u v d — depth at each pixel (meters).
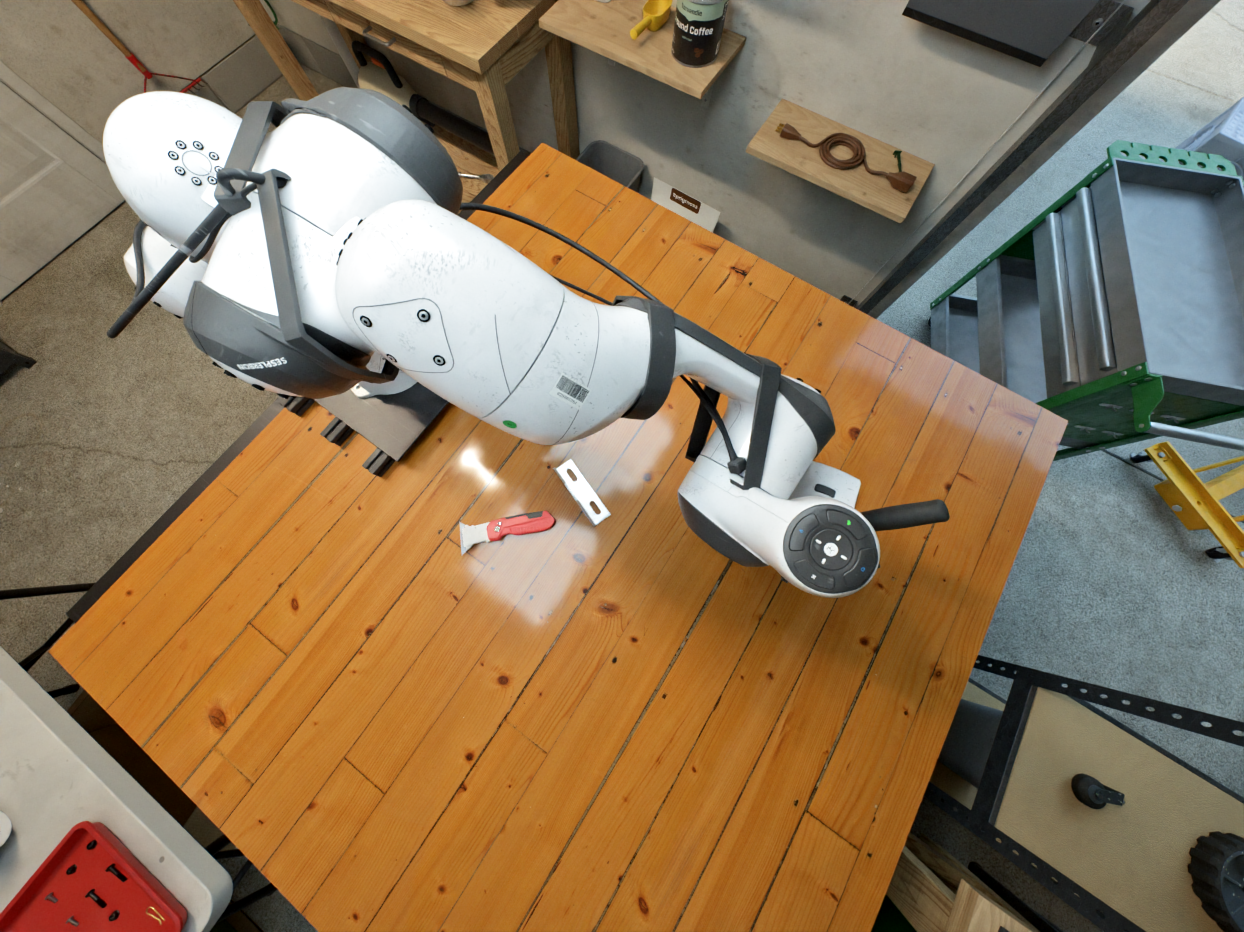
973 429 0.812
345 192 0.254
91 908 0.732
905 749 0.658
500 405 0.259
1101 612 1.557
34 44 1.677
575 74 1.501
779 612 0.717
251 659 0.697
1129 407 1.131
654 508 0.768
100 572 1.605
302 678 0.689
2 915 0.709
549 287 0.256
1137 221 1.187
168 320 1.927
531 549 0.748
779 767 0.651
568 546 0.749
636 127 1.540
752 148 1.143
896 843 0.623
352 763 0.654
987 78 0.941
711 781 0.646
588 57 1.422
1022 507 0.768
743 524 0.362
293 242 0.246
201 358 1.870
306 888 0.609
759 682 0.686
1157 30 0.706
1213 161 1.185
